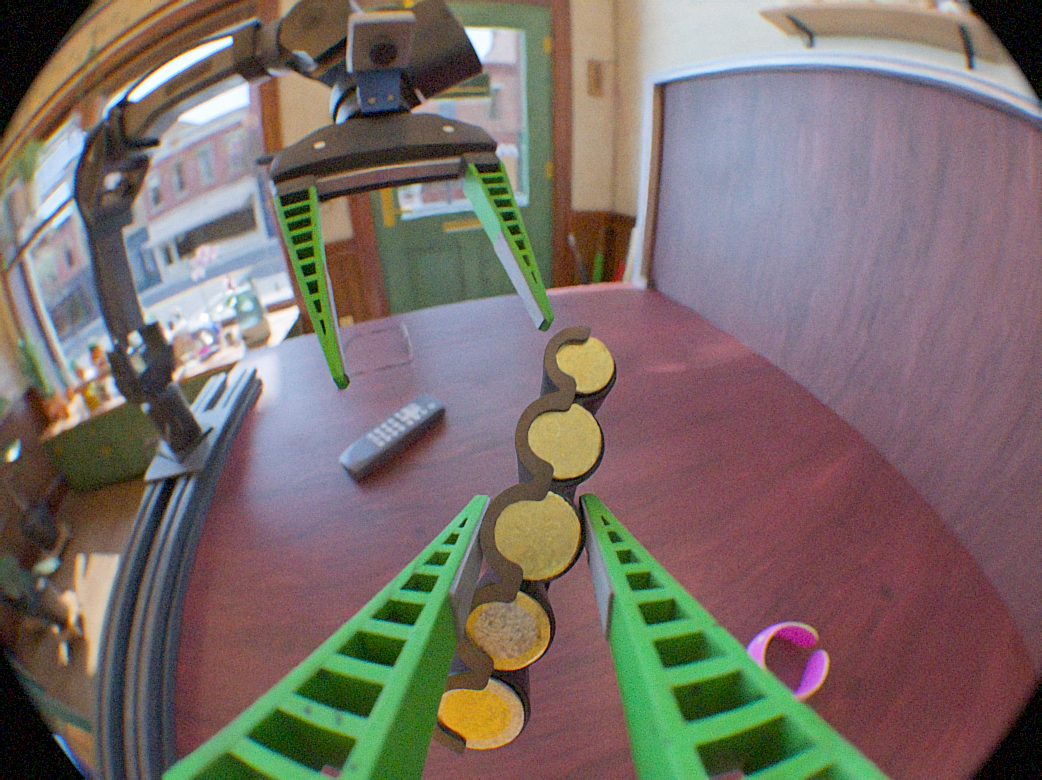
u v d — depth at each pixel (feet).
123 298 0.607
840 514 0.907
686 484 1.120
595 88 4.262
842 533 0.841
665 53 3.086
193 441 1.035
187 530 0.792
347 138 0.431
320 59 0.420
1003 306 0.365
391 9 0.389
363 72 0.396
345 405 1.524
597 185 5.483
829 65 0.645
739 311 1.960
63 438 2.313
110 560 2.288
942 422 0.753
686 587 0.811
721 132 1.559
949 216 0.511
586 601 0.809
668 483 1.130
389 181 0.520
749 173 1.512
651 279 2.762
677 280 2.479
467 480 1.168
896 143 0.604
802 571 0.772
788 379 1.651
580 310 2.373
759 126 1.286
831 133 0.904
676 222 2.285
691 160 1.903
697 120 1.686
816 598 0.685
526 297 0.470
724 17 1.942
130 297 0.645
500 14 3.099
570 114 4.486
